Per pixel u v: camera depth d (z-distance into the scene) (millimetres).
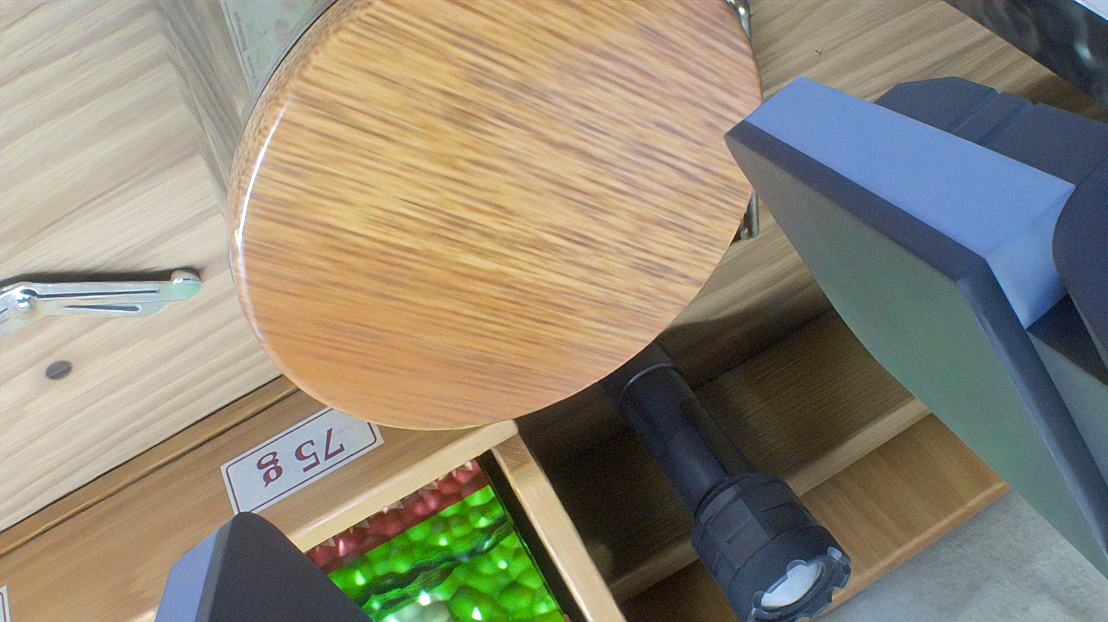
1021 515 405
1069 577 382
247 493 320
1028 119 57
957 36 393
